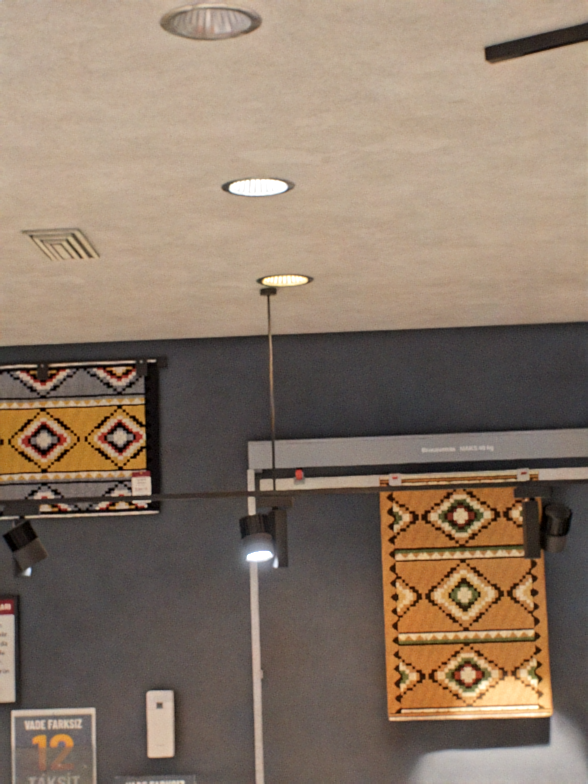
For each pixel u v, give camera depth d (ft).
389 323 20.906
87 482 21.254
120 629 21.040
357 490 18.102
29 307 19.104
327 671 20.833
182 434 21.330
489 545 20.434
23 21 10.143
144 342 21.516
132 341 21.526
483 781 20.553
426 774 20.601
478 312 20.352
